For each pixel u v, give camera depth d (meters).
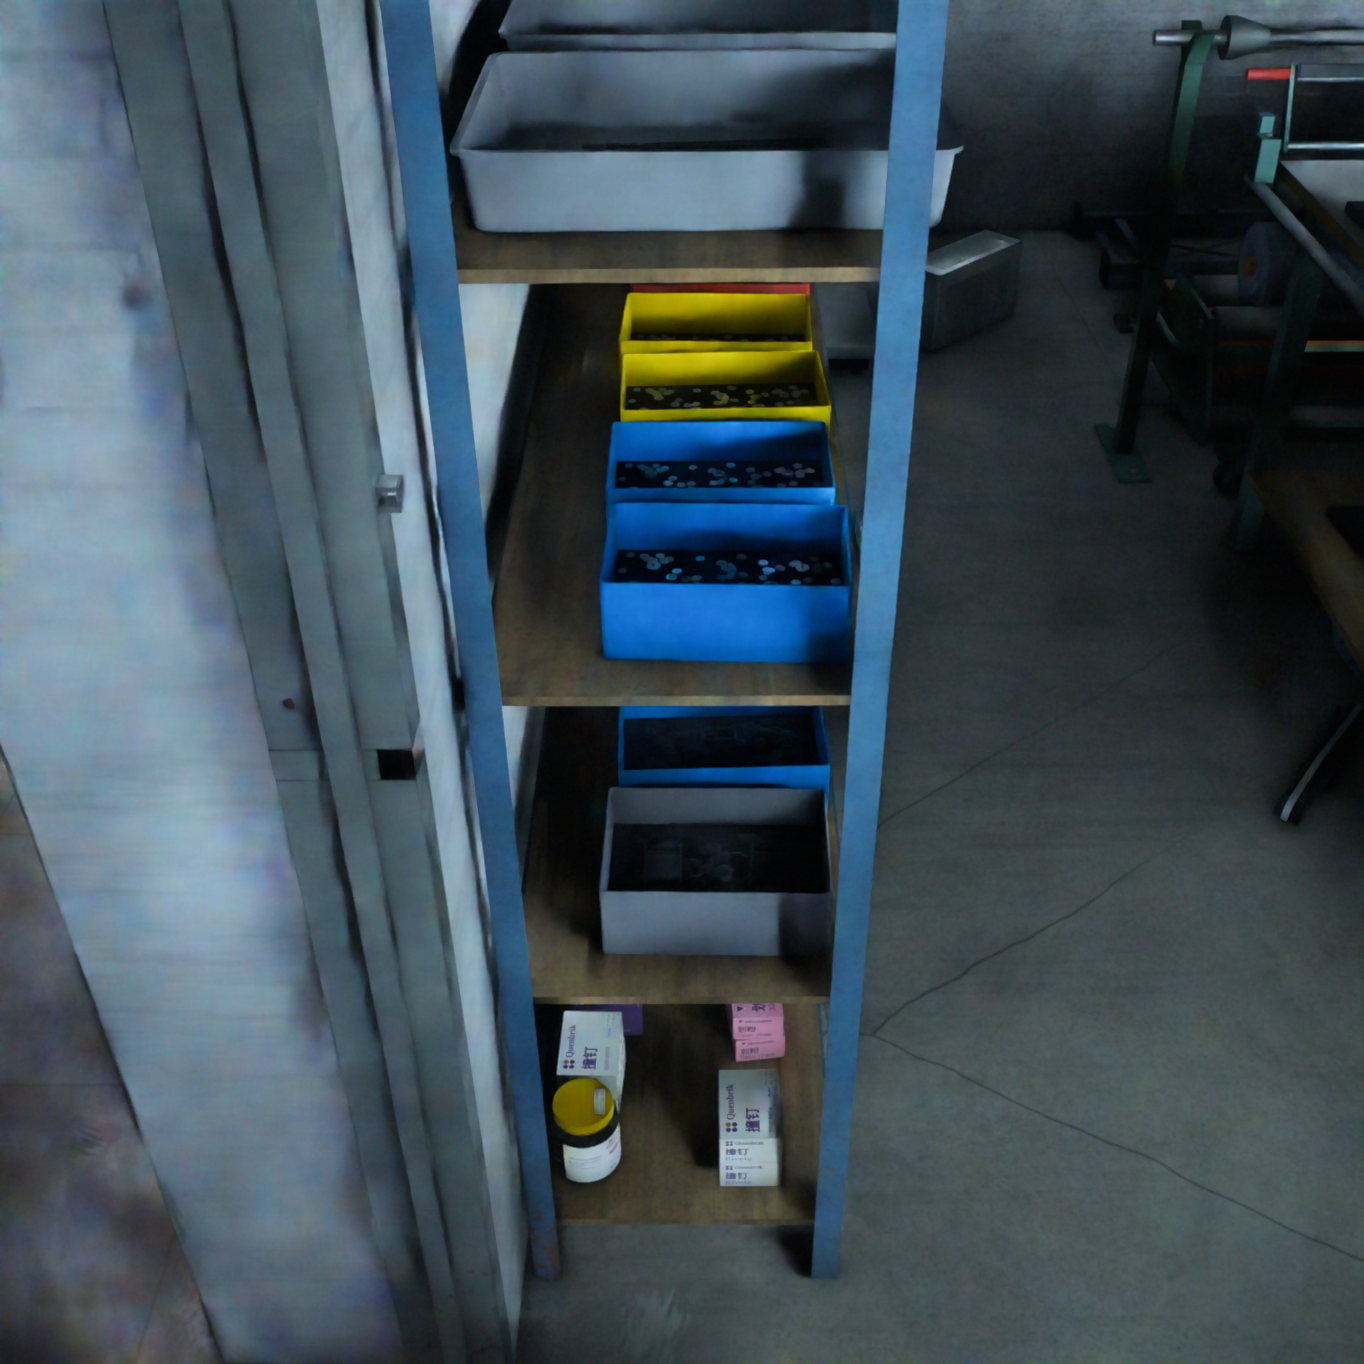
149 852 1.386
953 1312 1.960
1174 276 4.659
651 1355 1.917
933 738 2.914
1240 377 4.056
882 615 1.370
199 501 1.166
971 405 4.055
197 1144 1.643
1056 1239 2.044
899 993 2.397
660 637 1.464
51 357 1.095
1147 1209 2.079
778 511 1.550
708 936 1.717
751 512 1.552
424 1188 1.593
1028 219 5.083
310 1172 1.672
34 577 1.208
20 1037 2.340
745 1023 2.096
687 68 1.447
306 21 0.924
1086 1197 2.096
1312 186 2.907
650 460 1.724
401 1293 1.733
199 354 1.045
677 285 2.017
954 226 5.099
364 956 1.385
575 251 1.217
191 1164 1.664
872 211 1.234
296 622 1.178
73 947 1.466
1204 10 4.687
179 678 1.267
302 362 1.048
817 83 1.454
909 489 3.692
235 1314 1.843
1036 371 4.221
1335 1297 1.971
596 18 1.765
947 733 2.926
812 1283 1.995
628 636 1.465
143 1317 1.964
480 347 1.644
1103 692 3.027
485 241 1.237
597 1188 1.975
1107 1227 2.058
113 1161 2.156
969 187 5.020
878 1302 1.972
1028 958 2.454
